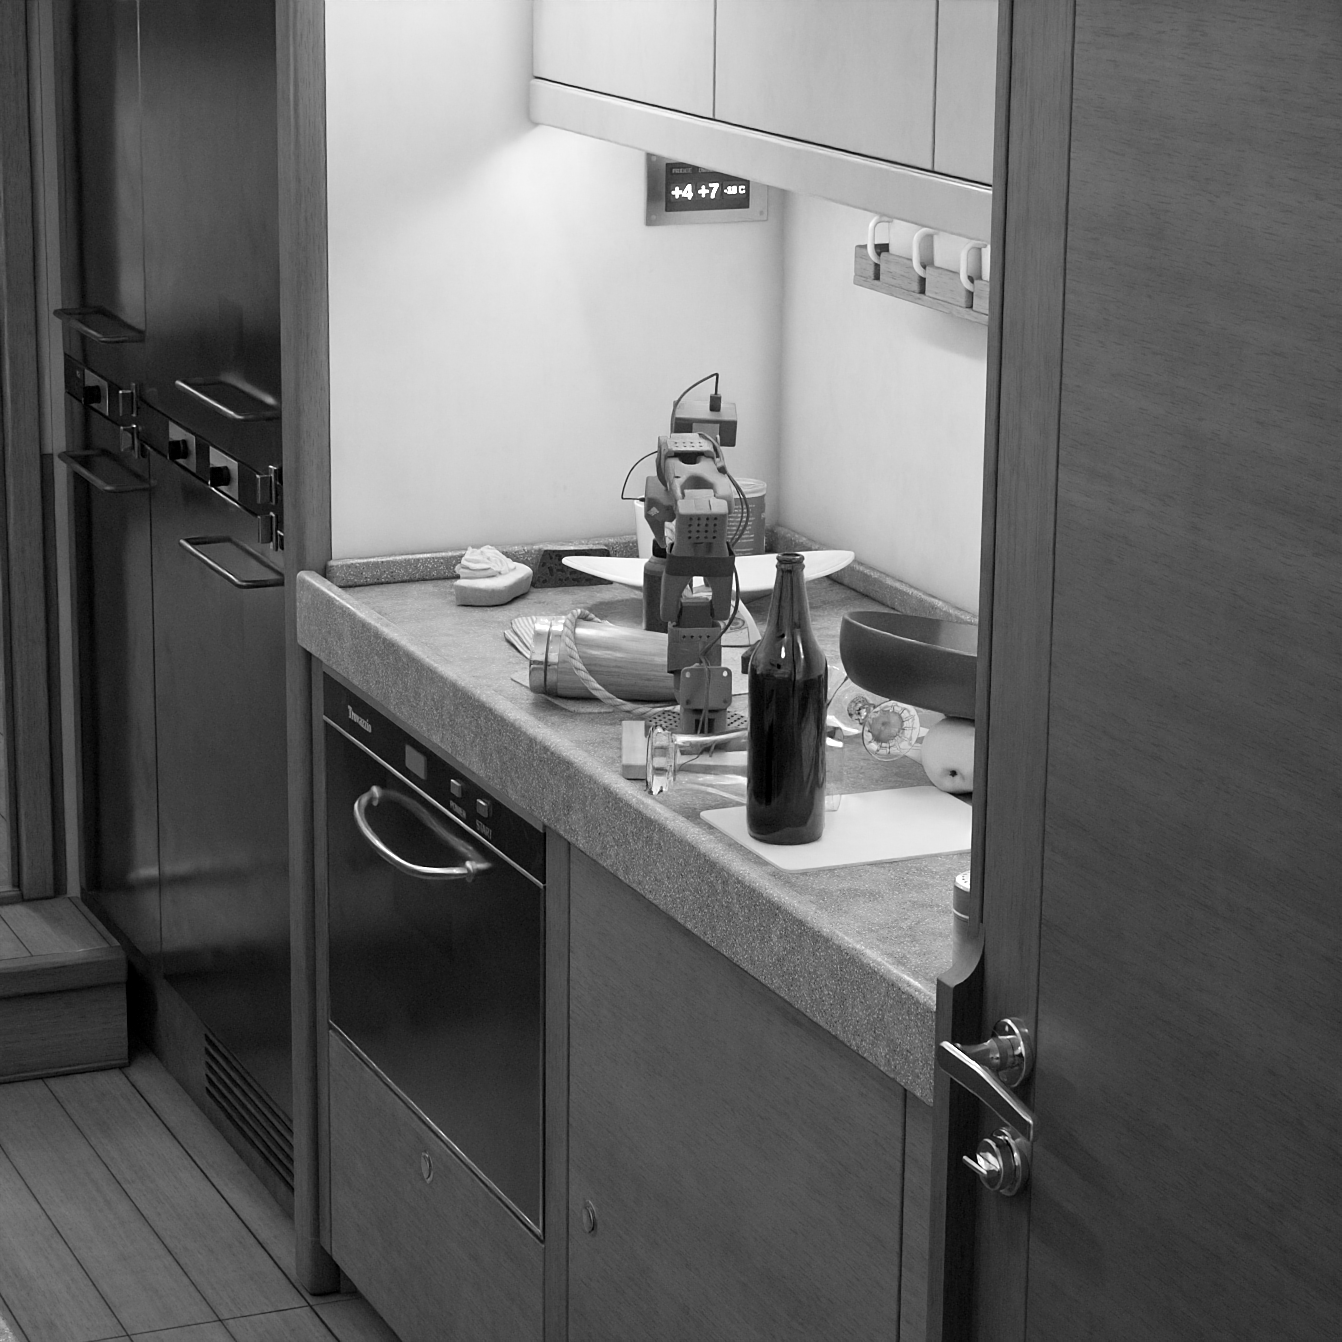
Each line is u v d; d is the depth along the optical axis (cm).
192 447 478.3
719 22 382.2
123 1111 520.6
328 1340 447.1
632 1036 353.3
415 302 433.9
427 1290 418.8
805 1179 318.7
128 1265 468.4
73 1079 532.8
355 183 427.5
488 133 432.6
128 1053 543.5
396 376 435.1
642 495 451.5
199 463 476.4
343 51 423.2
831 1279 315.6
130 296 499.9
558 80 425.1
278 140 428.0
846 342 437.3
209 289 464.2
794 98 367.2
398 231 431.0
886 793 352.9
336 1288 460.1
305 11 419.9
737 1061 330.2
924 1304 299.1
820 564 430.9
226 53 448.2
